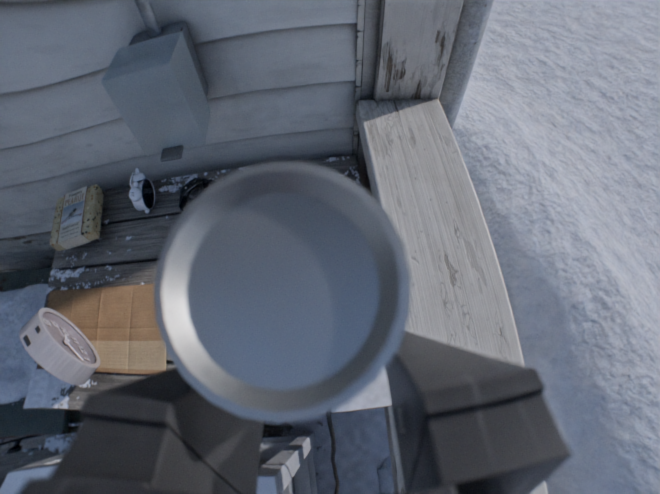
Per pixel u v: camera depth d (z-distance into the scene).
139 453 0.054
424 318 0.373
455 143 0.486
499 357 0.349
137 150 0.583
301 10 0.395
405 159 0.473
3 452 1.036
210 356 0.067
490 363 0.070
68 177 0.614
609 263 0.773
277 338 0.066
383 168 0.466
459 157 0.474
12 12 0.330
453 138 0.491
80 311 0.517
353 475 1.032
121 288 0.538
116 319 0.512
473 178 1.008
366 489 1.006
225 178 0.072
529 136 1.111
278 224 0.073
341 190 0.070
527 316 0.787
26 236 0.793
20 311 0.683
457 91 0.560
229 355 0.066
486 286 0.387
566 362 0.672
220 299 0.070
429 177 0.458
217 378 0.063
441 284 0.390
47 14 0.334
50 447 1.039
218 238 0.073
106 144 0.554
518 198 0.929
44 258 0.917
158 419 0.059
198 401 0.075
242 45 0.438
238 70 0.472
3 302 0.690
